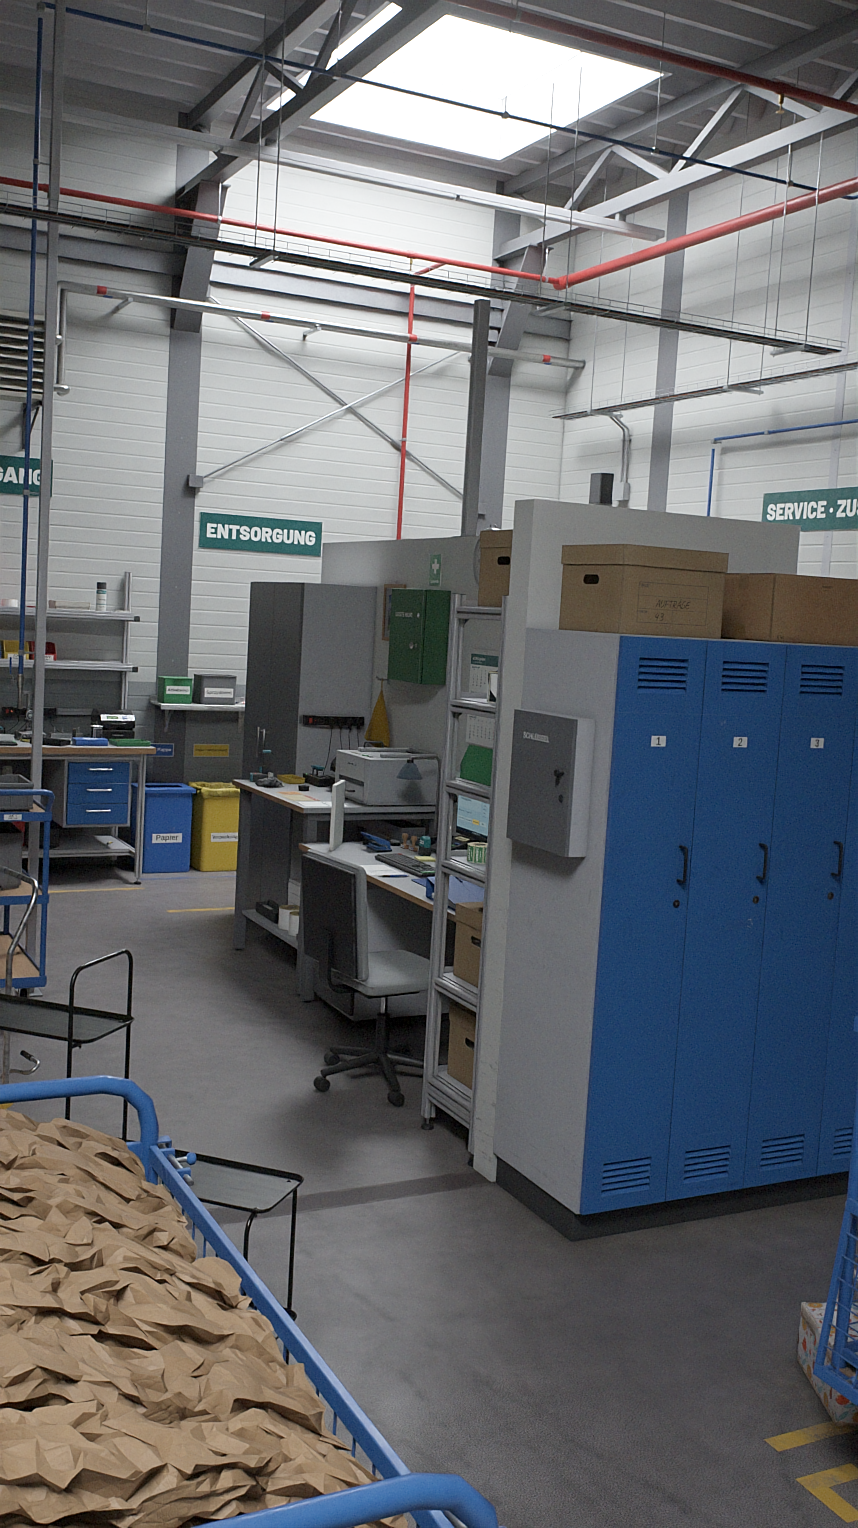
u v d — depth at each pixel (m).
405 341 10.044
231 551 9.810
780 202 8.694
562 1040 4.242
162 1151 2.125
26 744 8.726
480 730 6.641
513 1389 3.388
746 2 7.239
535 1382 3.424
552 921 4.297
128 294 9.065
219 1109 5.136
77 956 7.174
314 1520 1.125
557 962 4.270
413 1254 4.068
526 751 4.297
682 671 4.100
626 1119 4.184
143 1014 6.246
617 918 4.089
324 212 9.838
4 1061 4.685
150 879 9.221
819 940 4.445
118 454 9.391
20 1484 1.109
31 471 9.148
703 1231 4.335
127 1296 1.487
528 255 10.070
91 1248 1.579
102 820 8.890
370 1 7.601
